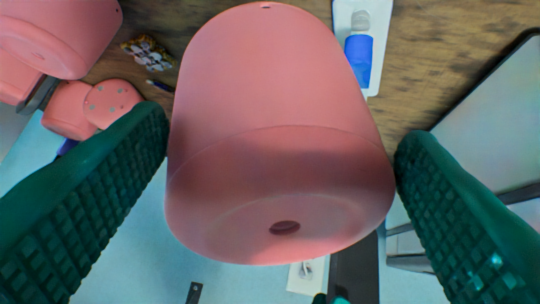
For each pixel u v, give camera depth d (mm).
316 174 65
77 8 244
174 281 550
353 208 81
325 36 108
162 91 453
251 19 102
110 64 408
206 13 281
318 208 82
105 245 62
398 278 535
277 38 92
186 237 82
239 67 83
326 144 66
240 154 64
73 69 256
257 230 88
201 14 284
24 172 666
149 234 591
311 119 69
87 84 471
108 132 66
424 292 523
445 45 258
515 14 218
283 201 77
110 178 61
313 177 65
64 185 50
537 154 195
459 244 57
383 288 529
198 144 72
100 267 568
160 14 295
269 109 70
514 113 224
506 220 53
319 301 227
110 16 274
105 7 266
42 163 674
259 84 77
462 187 61
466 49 257
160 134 86
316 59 89
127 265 567
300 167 64
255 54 86
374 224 90
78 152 59
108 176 60
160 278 554
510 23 225
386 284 531
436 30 245
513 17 220
